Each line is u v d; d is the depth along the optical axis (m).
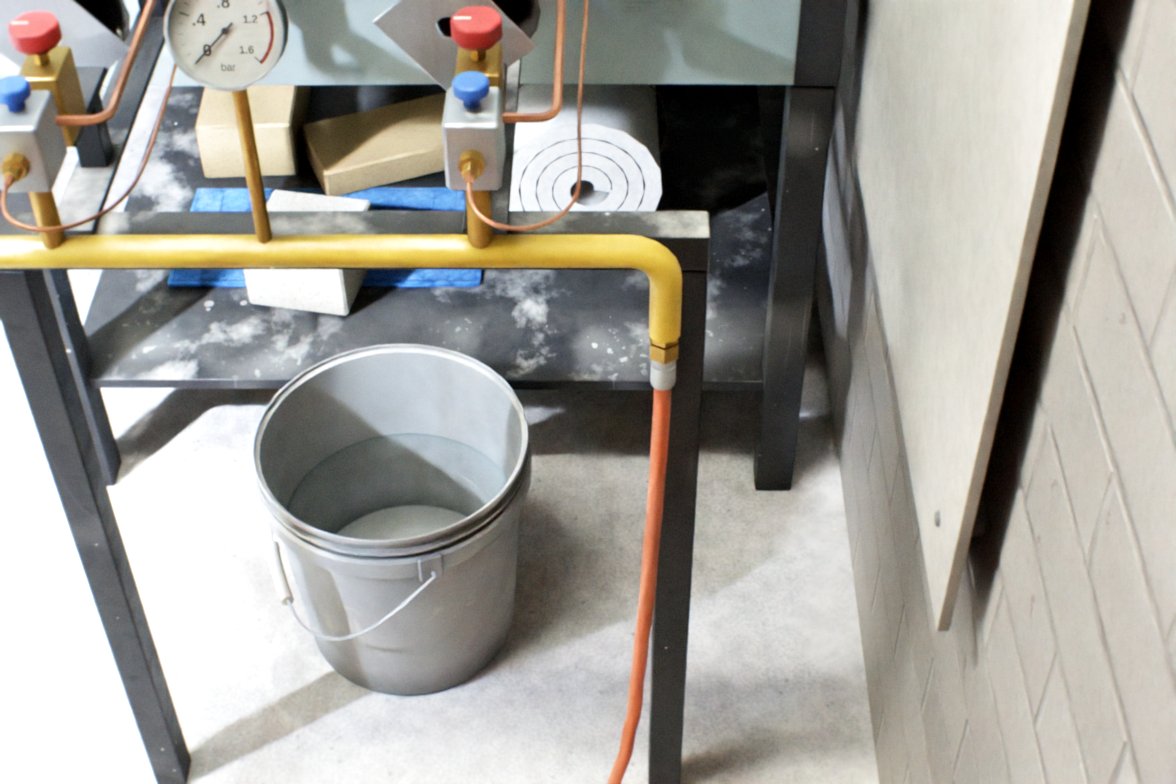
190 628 1.712
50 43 1.029
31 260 1.075
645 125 1.831
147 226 1.121
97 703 1.644
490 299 1.845
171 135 2.079
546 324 1.814
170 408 1.947
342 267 1.078
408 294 1.852
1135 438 0.802
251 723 1.627
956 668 1.221
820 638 1.697
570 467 1.873
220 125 1.961
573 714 1.632
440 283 1.859
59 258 1.074
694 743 1.606
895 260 1.311
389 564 1.468
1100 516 0.860
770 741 1.607
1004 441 1.077
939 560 1.128
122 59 1.261
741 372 1.756
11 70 1.477
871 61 1.432
